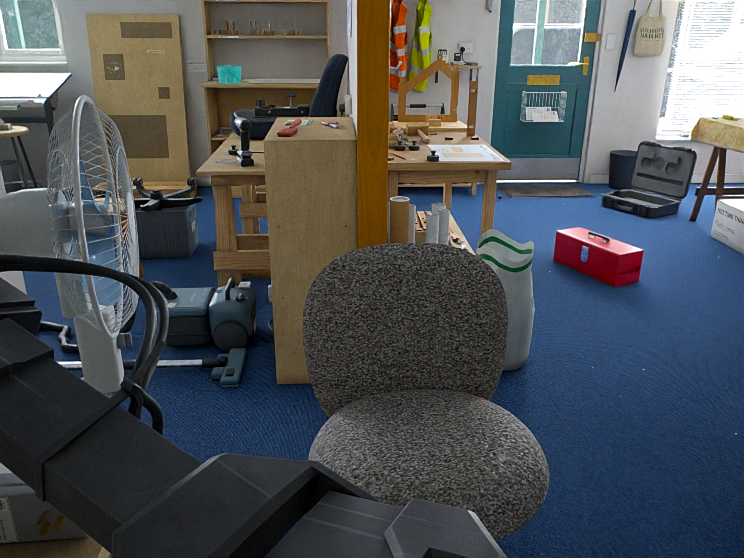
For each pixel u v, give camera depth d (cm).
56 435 25.8
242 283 294.1
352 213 232.9
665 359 278.1
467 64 529.5
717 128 425.1
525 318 258.3
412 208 277.7
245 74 535.3
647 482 203.3
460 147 323.4
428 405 152.1
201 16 517.3
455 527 22.4
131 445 26.2
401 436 139.8
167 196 397.5
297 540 23.7
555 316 318.4
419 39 514.5
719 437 225.7
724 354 282.6
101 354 115.3
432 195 541.2
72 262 35.0
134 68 522.6
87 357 114.8
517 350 263.1
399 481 127.8
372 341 158.1
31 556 63.0
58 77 511.6
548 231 449.0
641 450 218.5
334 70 357.2
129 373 264.4
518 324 258.4
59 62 529.4
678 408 242.6
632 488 200.6
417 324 159.5
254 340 292.5
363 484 128.9
